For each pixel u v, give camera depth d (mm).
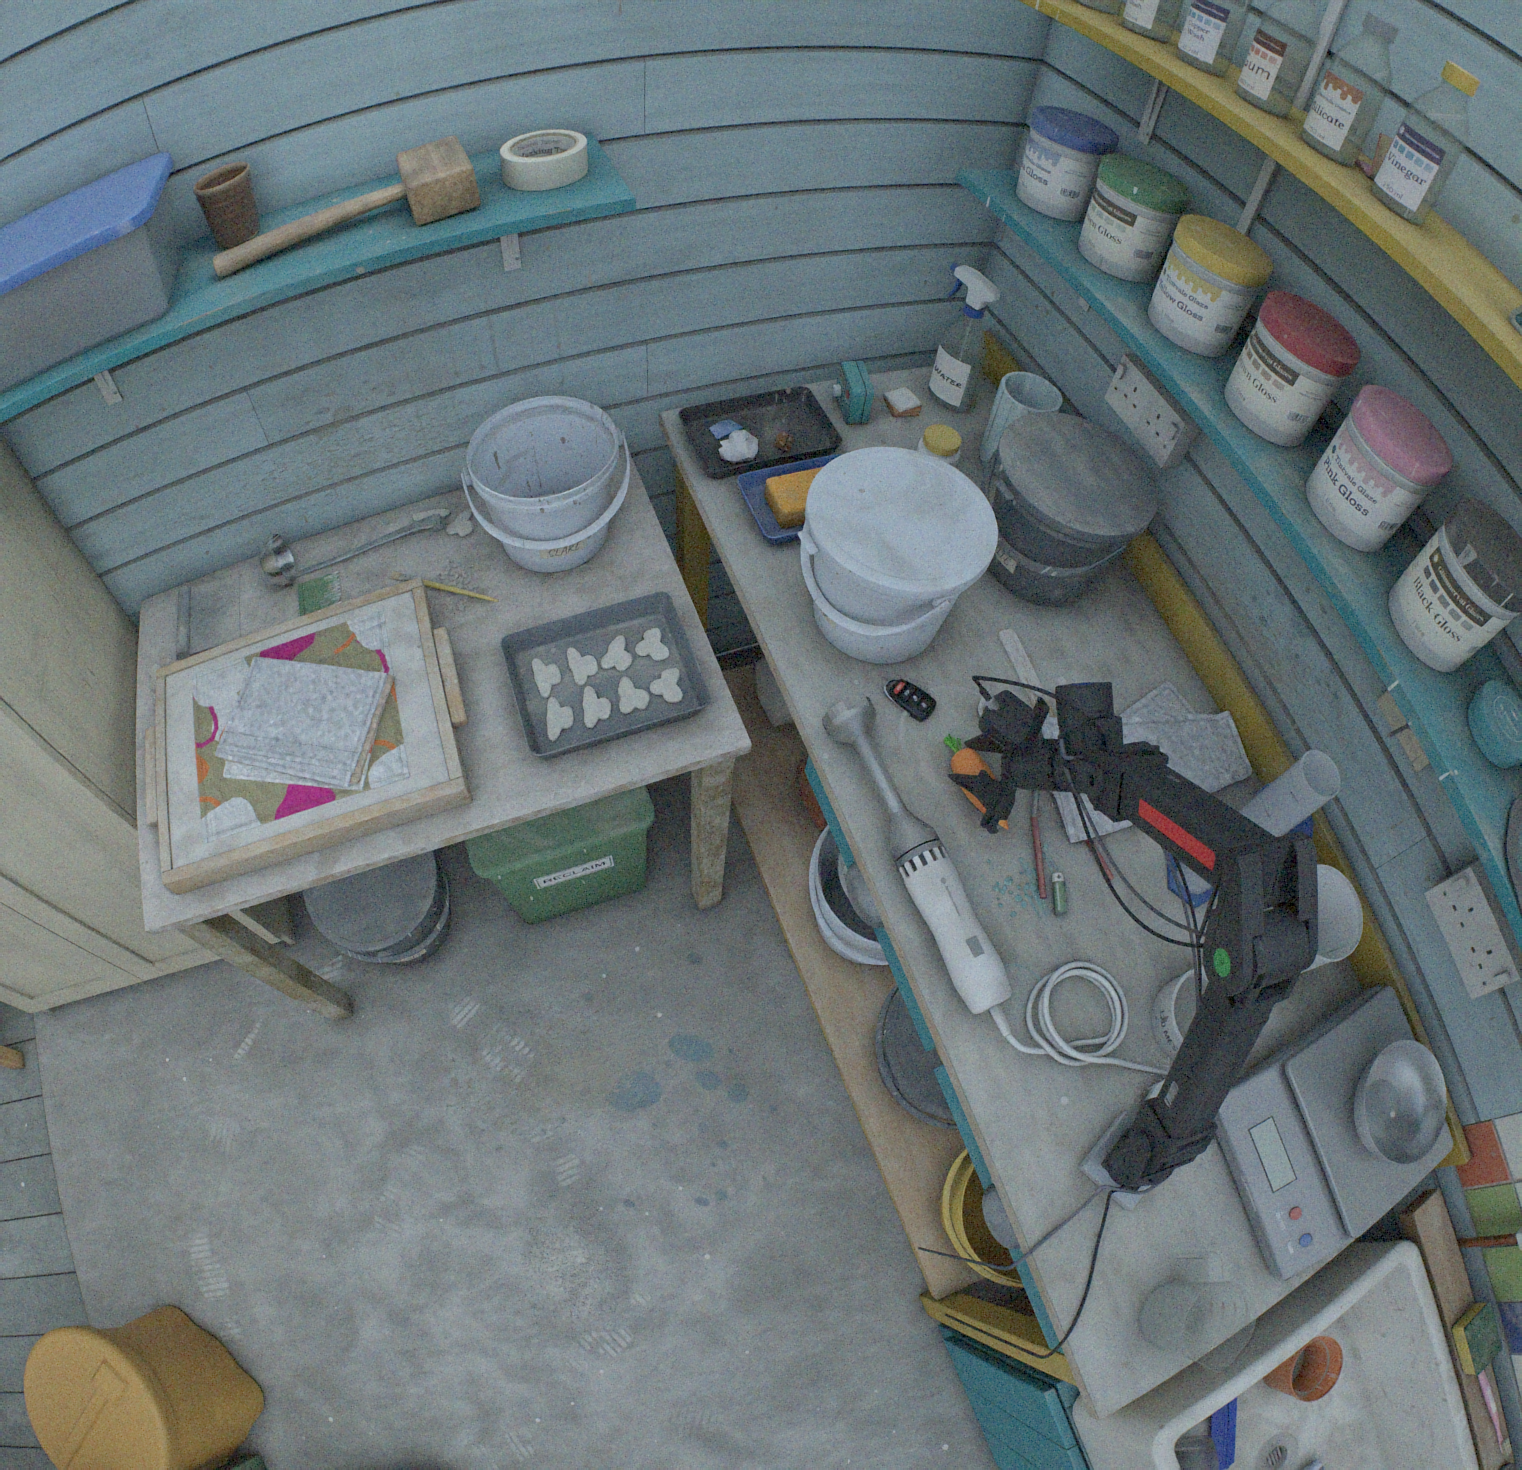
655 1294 1480
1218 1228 816
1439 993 835
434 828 1105
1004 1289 1509
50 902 1192
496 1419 1321
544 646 1236
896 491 1014
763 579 1182
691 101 915
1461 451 646
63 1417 873
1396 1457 739
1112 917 991
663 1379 1396
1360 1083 781
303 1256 1432
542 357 1215
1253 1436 832
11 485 876
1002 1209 902
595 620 1240
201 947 1562
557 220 812
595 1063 1690
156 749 1075
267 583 1270
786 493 1200
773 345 1357
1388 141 511
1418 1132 763
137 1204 1417
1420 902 853
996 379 1408
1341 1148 780
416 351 1112
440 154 767
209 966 1694
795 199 1109
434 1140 1584
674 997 1765
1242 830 637
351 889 1557
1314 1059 830
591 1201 1559
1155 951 974
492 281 1062
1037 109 866
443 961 1759
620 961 1792
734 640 2111
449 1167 1562
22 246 581
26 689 871
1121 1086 897
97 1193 1408
